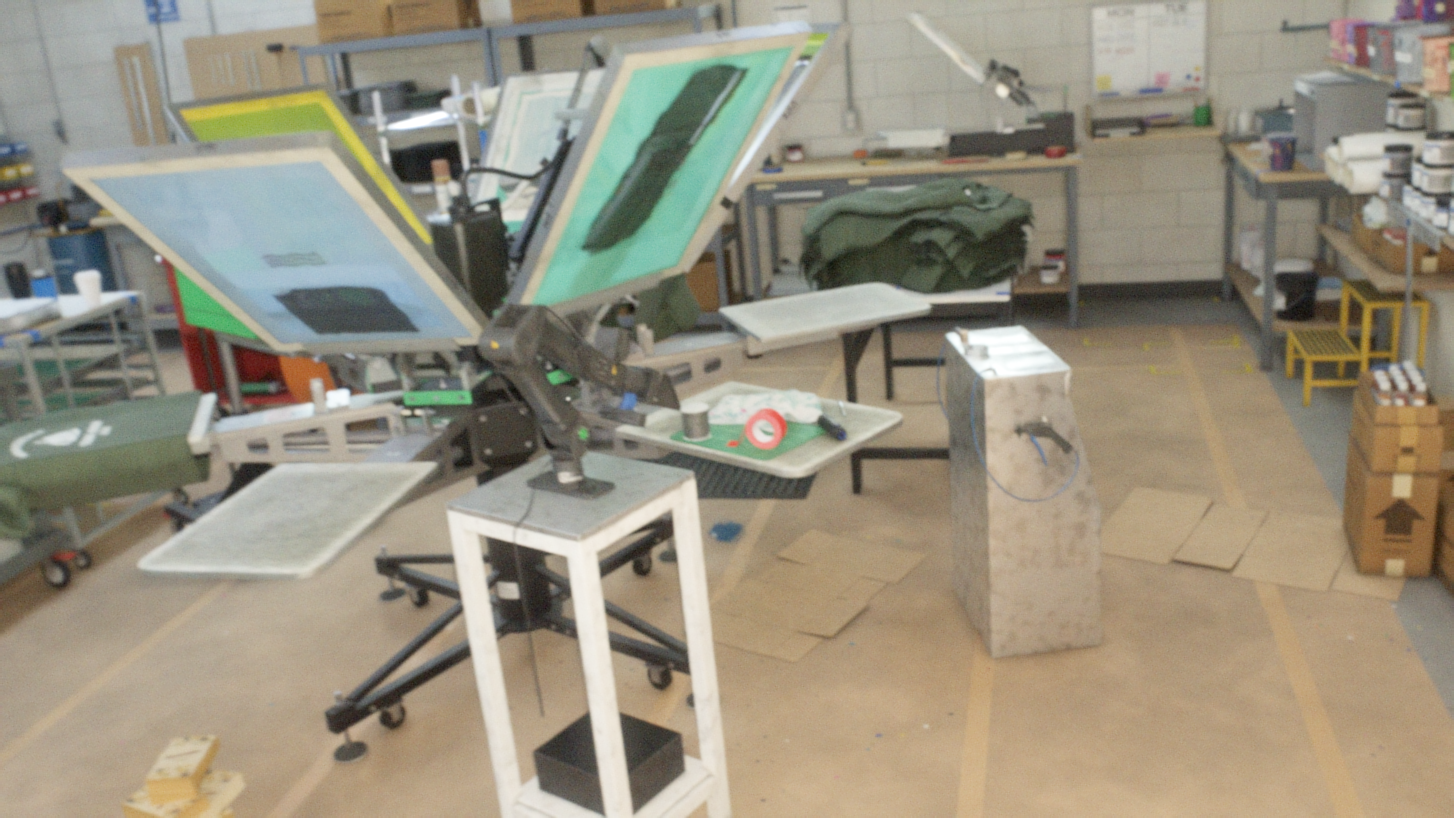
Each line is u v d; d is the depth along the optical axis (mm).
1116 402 5440
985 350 3447
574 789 2666
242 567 2362
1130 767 2978
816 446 2698
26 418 4809
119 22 7954
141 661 3968
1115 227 6939
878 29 6891
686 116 2746
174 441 3161
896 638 3676
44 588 4591
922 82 6929
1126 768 2976
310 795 3182
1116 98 6719
